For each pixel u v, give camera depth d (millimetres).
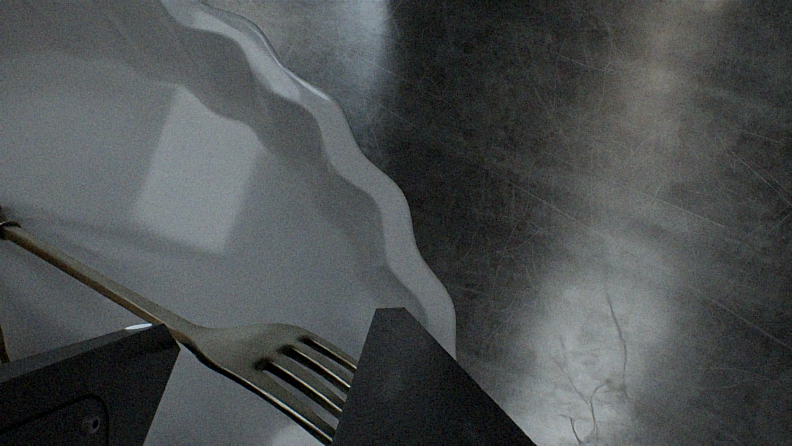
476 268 139
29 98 142
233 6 147
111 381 81
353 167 102
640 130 139
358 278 133
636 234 137
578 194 139
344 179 102
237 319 135
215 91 133
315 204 135
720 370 134
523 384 136
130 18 118
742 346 134
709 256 136
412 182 141
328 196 128
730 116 138
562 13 142
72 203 139
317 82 145
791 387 133
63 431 69
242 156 137
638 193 138
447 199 140
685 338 135
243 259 135
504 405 136
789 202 135
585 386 135
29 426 63
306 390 90
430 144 142
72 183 139
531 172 140
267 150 137
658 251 136
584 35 141
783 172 136
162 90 140
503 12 143
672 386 134
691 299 135
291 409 83
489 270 139
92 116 140
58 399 68
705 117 138
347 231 133
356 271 133
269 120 122
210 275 136
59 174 140
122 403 83
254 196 136
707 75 139
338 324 133
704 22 140
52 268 138
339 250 134
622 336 136
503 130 141
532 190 139
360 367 54
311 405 132
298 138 121
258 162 137
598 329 136
